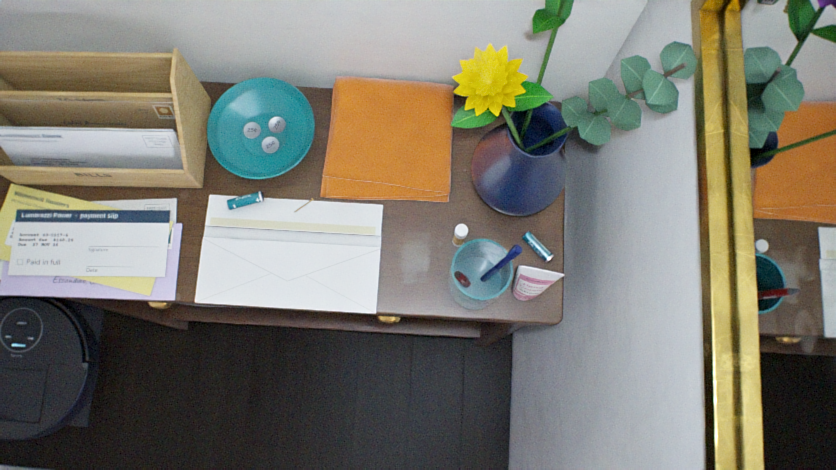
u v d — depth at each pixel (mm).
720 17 572
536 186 865
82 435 1681
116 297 953
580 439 990
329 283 960
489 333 1336
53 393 1612
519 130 955
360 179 986
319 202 987
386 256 973
